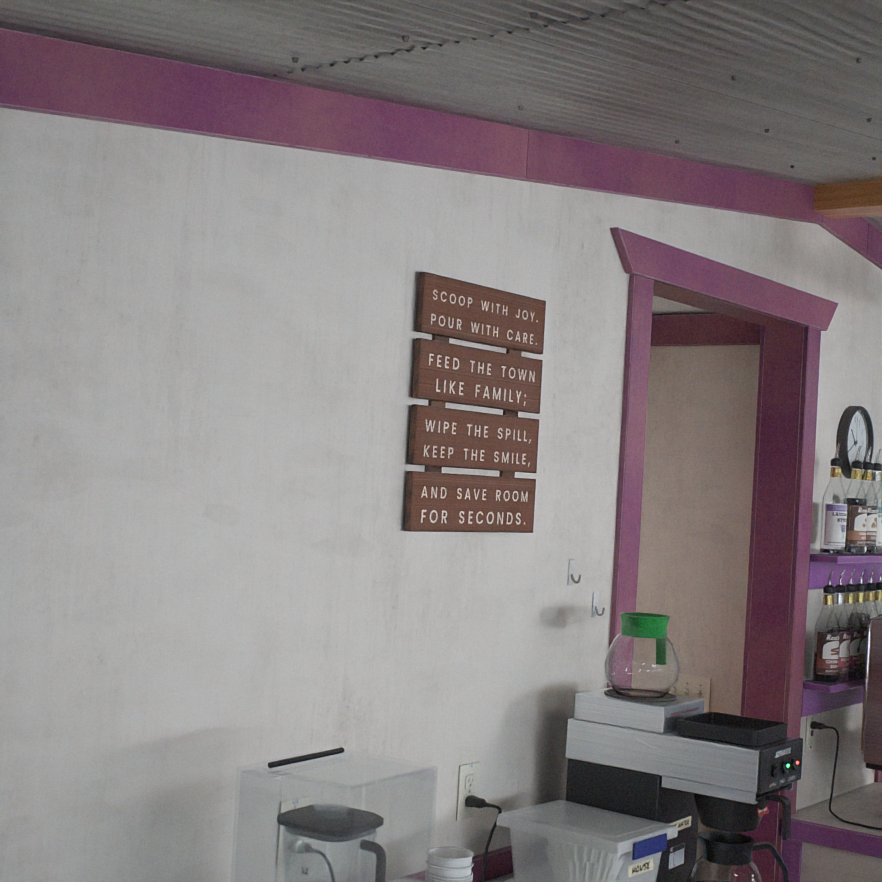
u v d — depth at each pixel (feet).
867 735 13.641
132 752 7.270
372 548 8.717
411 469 8.993
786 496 13.646
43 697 6.826
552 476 10.266
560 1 6.257
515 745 9.995
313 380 8.260
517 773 10.024
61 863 6.933
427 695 9.188
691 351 15.108
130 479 7.213
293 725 8.208
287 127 7.946
